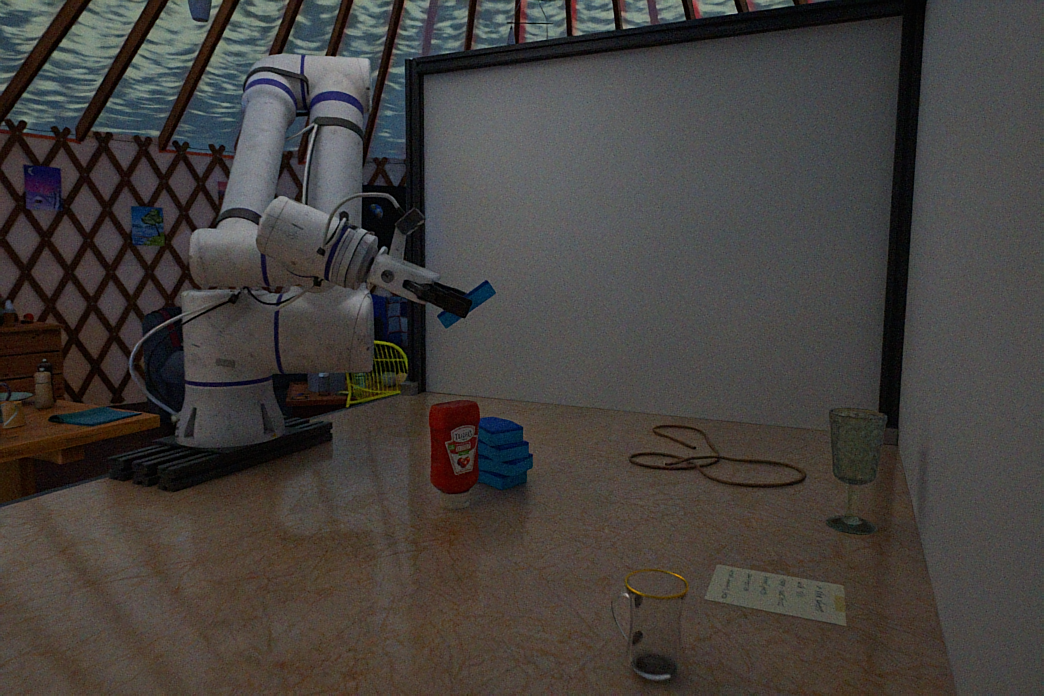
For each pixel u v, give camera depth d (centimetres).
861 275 160.5
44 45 461.2
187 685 64.8
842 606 80.6
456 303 111.1
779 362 169.8
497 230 198.4
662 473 131.7
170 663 68.3
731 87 168.6
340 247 109.7
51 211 559.8
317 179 146.7
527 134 191.9
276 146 141.6
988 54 67.3
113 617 77.0
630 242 182.6
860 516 109.9
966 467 66.3
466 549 96.0
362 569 89.5
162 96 554.9
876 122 156.4
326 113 152.2
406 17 523.4
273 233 109.1
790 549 96.9
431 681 65.7
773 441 156.3
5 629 74.3
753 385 172.9
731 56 167.9
